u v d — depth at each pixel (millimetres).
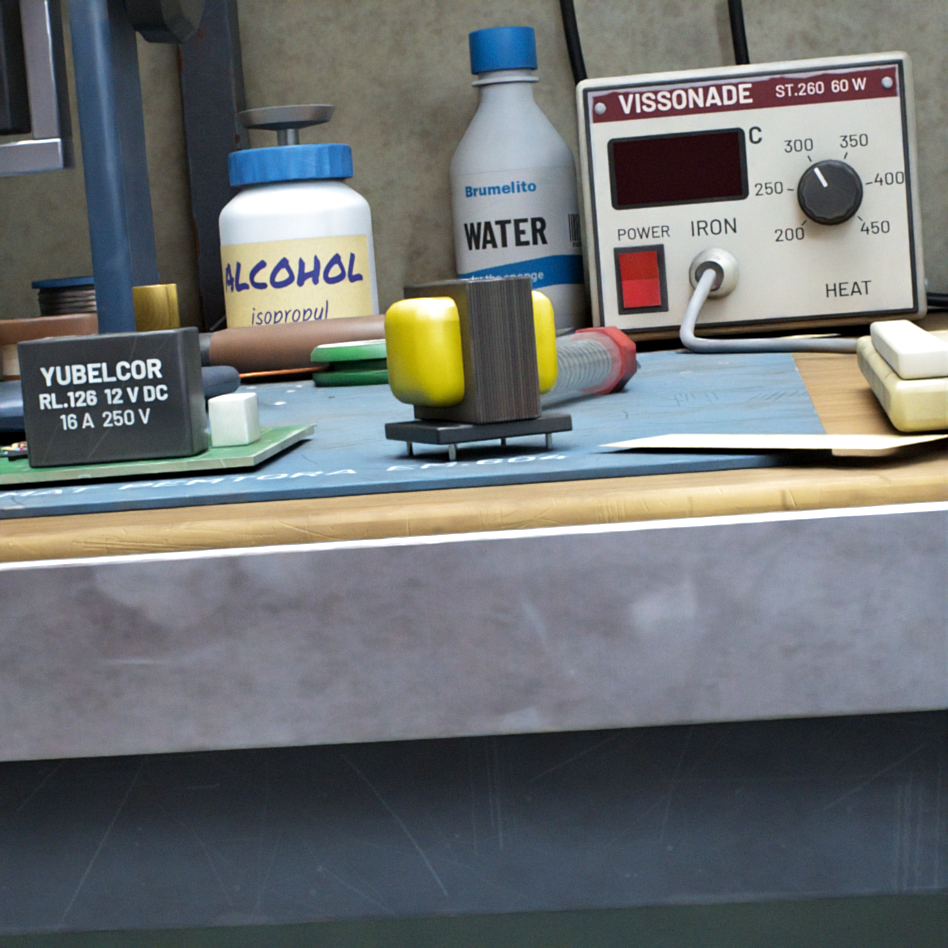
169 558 329
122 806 376
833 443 341
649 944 1027
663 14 971
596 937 1029
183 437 394
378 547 326
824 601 319
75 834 377
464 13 981
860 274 779
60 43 566
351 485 353
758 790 364
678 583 321
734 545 320
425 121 987
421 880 371
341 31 987
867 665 319
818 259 781
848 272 780
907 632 318
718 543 320
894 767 361
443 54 984
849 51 964
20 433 566
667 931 1025
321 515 330
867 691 320
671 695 323
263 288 800
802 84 776
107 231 554
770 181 781
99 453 396
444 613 326
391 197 993
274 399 634
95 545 333
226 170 981
